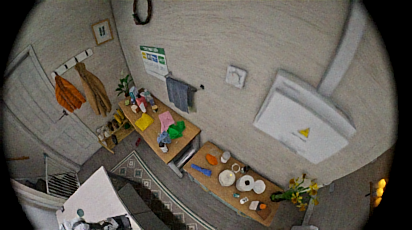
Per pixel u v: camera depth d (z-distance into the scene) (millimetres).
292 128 285
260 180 693
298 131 272
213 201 1184
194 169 800
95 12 578
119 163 1457
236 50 375
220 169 798
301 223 722
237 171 769
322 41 148
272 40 263
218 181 735
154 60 797
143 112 1092
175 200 1182
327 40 134
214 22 346
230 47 382
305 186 466
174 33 505
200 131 977
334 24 88
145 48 774
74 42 590
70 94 780
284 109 277
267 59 317
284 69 294
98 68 1030
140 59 966
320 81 212
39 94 435
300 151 297
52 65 471
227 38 364
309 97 222
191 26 418
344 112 165
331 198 553
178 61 634
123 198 950
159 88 1056
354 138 157
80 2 348
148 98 1182
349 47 79
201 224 972
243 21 281
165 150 791
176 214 1054
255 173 757
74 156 1135
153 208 1079
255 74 386
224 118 679
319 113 215
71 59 653
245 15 261
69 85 705
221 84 536
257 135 568
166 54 663
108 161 1454
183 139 911
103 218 420
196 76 618
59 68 563
